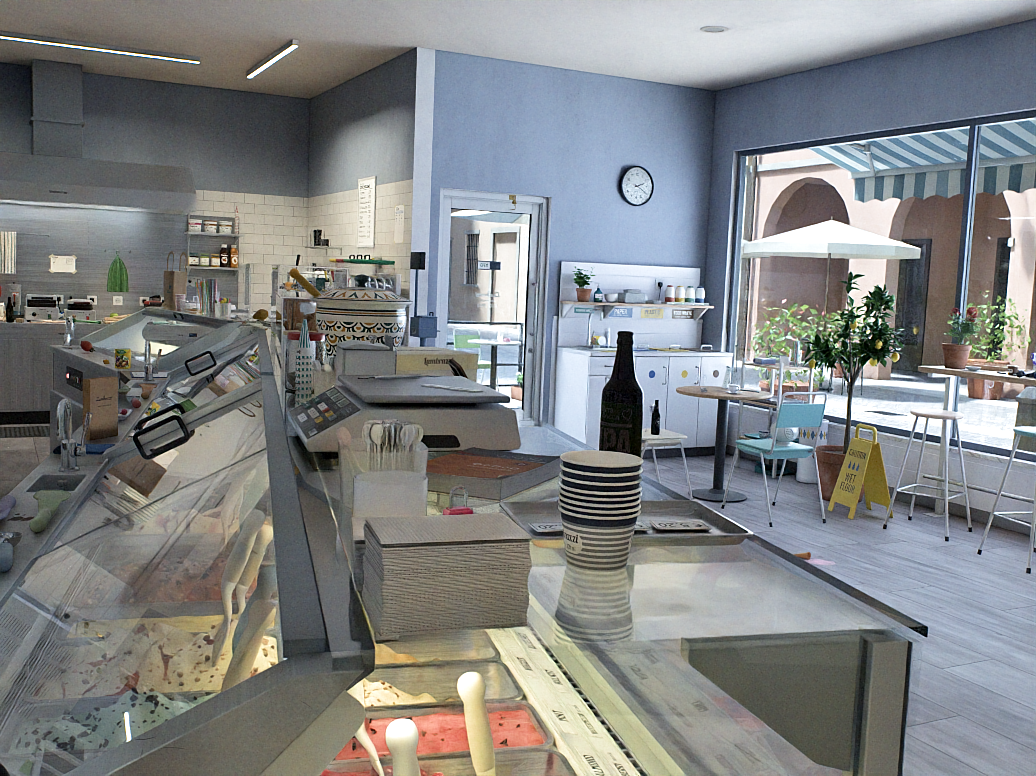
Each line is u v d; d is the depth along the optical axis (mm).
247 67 9091
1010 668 4155
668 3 6446
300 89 10096
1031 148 7994
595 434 8418
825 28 6904
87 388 3119
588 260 8867
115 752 783
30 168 8998
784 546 5962
